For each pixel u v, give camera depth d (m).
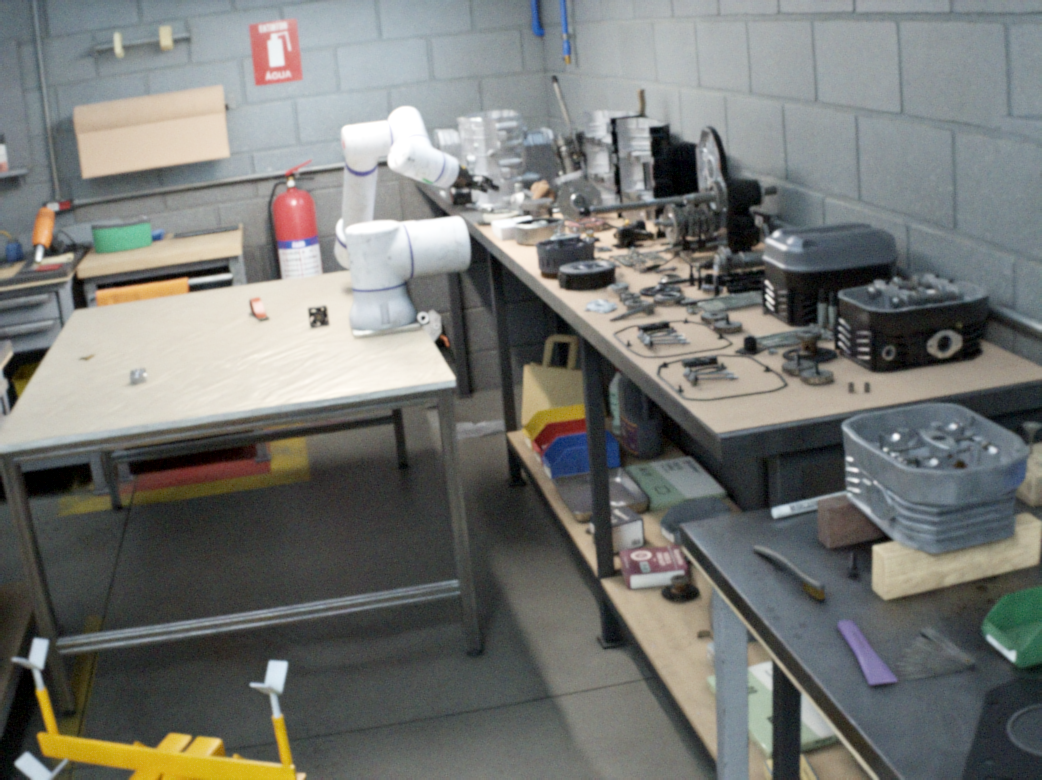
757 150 3.150
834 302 2.285
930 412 1.674
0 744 2.988
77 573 4.035
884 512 1.534
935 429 1.594
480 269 5.545
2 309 4.508
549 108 5.401
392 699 3.133
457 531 3.212
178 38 4.922
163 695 3.216
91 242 5.139
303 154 5.251
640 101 3.800
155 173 5.137
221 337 3.754
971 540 1.483
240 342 3.668
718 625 1.806
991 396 1.910
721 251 2.861
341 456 4.974
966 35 2.080
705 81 3.444
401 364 3.269
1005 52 1.969
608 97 4.453
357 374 3.213
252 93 5.138
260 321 3.914
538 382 5.104
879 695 1.294
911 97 2.320
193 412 3.015
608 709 3.003
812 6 2.681
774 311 2.449
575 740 2.883
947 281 2.104
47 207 5.035
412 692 3.160
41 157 5.013
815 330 2.164
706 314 2.466
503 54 5.316
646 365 2.214
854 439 1.577
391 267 3.568
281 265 5.205
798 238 2.349
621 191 3.697
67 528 4.439
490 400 5.521
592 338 2.532
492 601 3.632
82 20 4.900
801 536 1.709
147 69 5.019
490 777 2.762
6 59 4.852
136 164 4.941
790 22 2.815
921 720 1.236
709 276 2.773
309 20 5.107
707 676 2.723
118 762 2.024
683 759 2.762
